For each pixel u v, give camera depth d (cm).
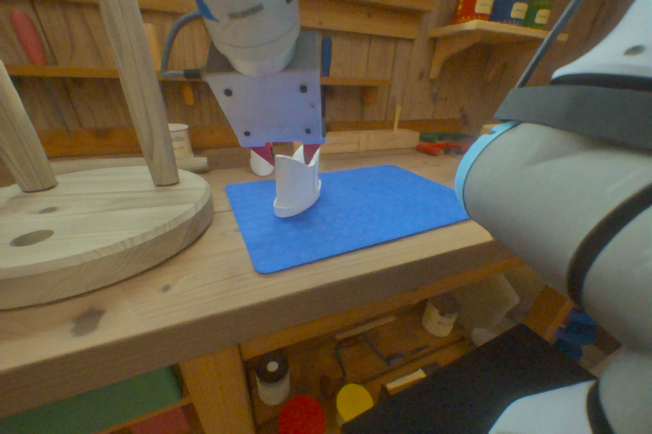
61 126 56.5
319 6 63.1
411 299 38.5
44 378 17.4
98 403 24.5
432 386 20.5
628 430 9.8
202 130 65.2
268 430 71.0
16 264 19.3
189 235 28.0
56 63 52.3
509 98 18.3
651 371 9.4
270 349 31.3
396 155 68.0
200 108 64.7
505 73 96.6
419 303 113.8
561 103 13.7
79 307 20.8
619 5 95.5
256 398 78.0
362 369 86.9
